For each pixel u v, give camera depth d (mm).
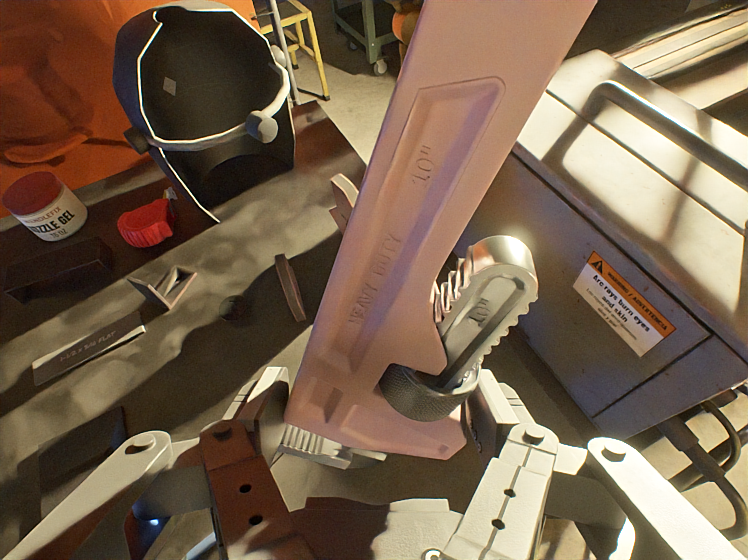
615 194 488
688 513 80
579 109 580
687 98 962
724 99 956
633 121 557
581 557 1081
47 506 431
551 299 636
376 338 105
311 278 571
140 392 500
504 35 57
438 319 104
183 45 586
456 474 421
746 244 434
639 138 537
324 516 82
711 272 420
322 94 2357
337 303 98
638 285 464
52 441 469
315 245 603
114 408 485
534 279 89
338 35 2722
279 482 431
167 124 638
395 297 94
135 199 693
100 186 721
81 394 506
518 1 54
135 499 89
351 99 2305
